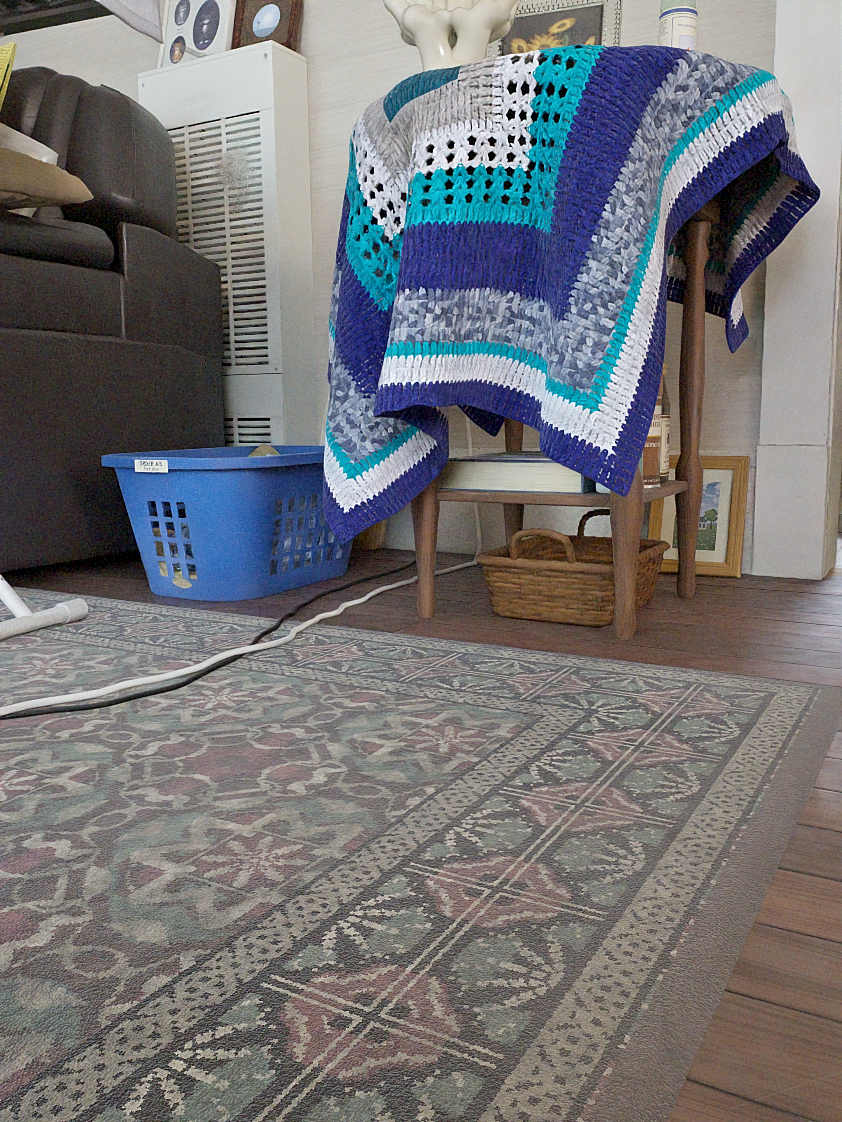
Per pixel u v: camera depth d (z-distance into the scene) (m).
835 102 1.681
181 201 2.293
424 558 1.500
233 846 0.717
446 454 1.393
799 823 0.758
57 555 1.833
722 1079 0.472
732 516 1.826
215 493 1.594
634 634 1.391
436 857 0.695
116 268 2.170
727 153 1.227
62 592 1.772
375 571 1.958
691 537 1.623
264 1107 0.448
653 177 1.182
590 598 1.420
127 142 2.010
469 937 0.589
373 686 1.125
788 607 1.560
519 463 1.440
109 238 2.075
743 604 1.588
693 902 0.627
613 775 0.845
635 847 0.707
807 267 1.740
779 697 1.063
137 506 1.682
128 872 0.678
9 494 1.732
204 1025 0.508
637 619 1.488
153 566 1.707
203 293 2.130
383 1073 0.470
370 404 1.382
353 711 1.033
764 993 0.540
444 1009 0.519
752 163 1.221
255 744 0.935
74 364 1.837
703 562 1.847
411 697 1.080
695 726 0.971
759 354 1.819
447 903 0.630
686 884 0.651
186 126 2.255
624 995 0.529
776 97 1.254
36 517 1.784
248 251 2.216
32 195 1.674
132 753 0.914
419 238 1.231
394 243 1.361
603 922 0.605
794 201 1.502
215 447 2.193
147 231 1.977
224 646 1.325
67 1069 0.475
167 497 1.639
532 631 1.417
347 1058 0.481
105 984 0.546
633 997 0.528
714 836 0.723
